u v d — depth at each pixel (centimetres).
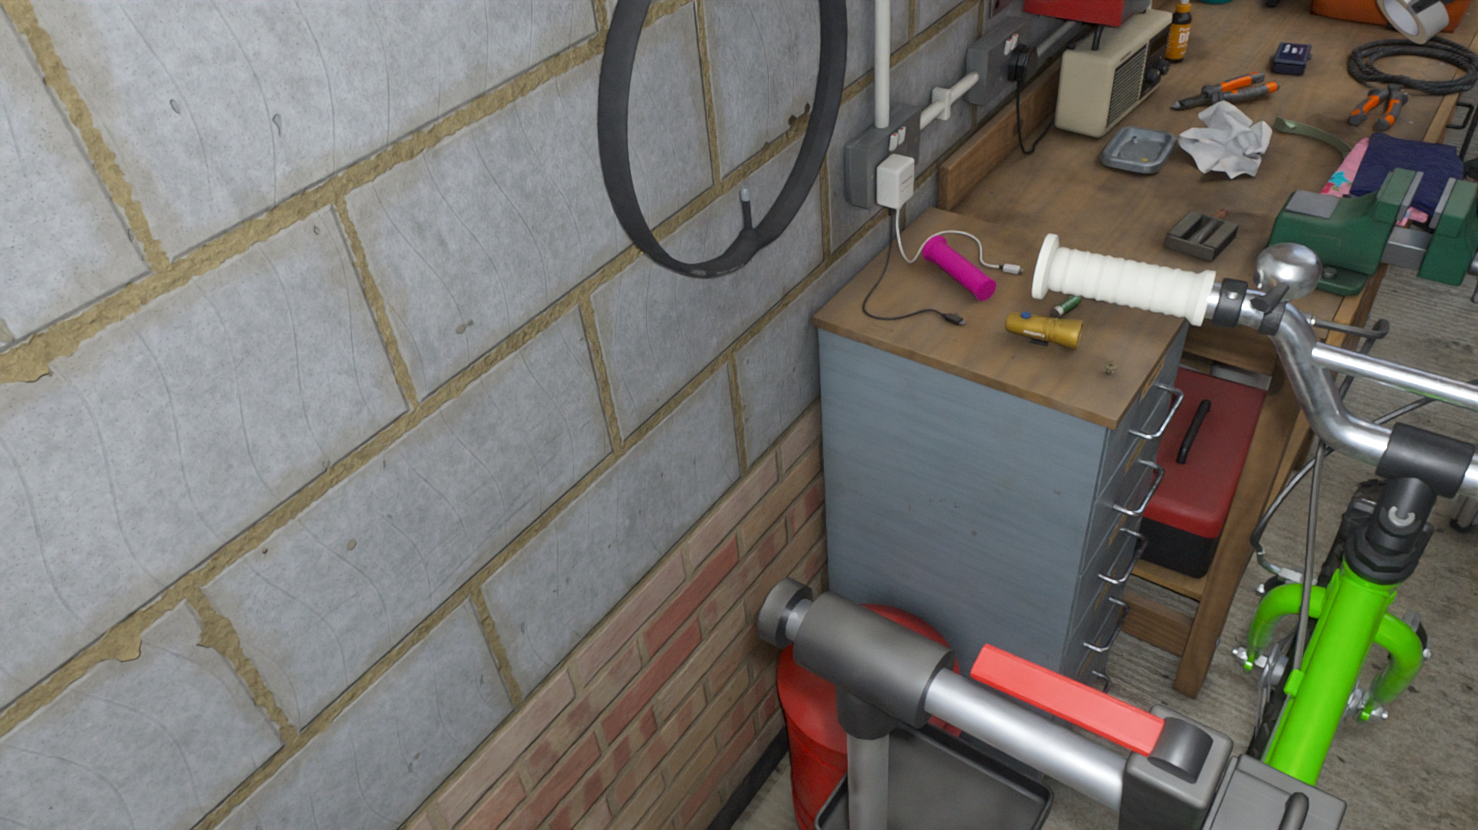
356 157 79.4
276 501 84.1
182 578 79.4
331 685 95.9
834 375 151.8
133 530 74.8
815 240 141.6
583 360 109.8
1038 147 184.3
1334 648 65.9
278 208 75.6
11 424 65.7
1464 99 370.5
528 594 115.8
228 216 72.7
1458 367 265.0
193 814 87.9
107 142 64.7
